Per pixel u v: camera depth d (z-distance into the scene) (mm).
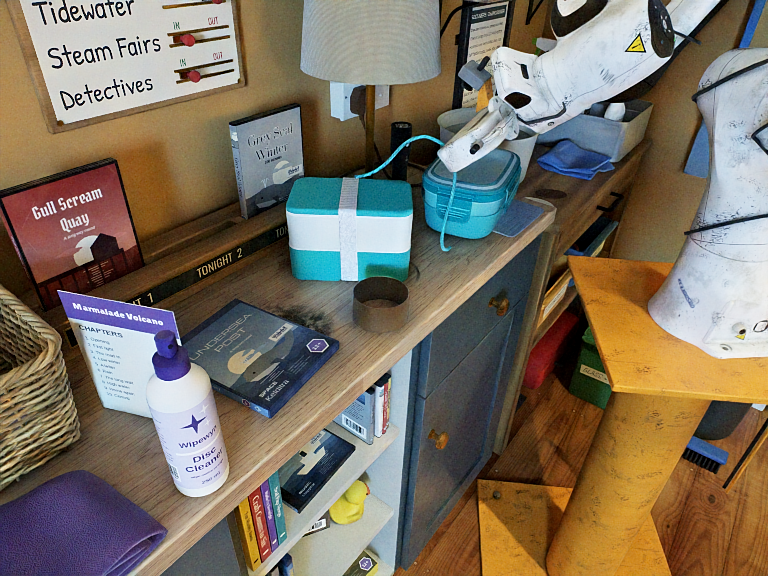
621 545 1090
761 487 1504
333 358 658
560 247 1209
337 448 871
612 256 1850
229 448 543
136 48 676
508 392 1432
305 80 947
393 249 762
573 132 1438
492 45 1417
